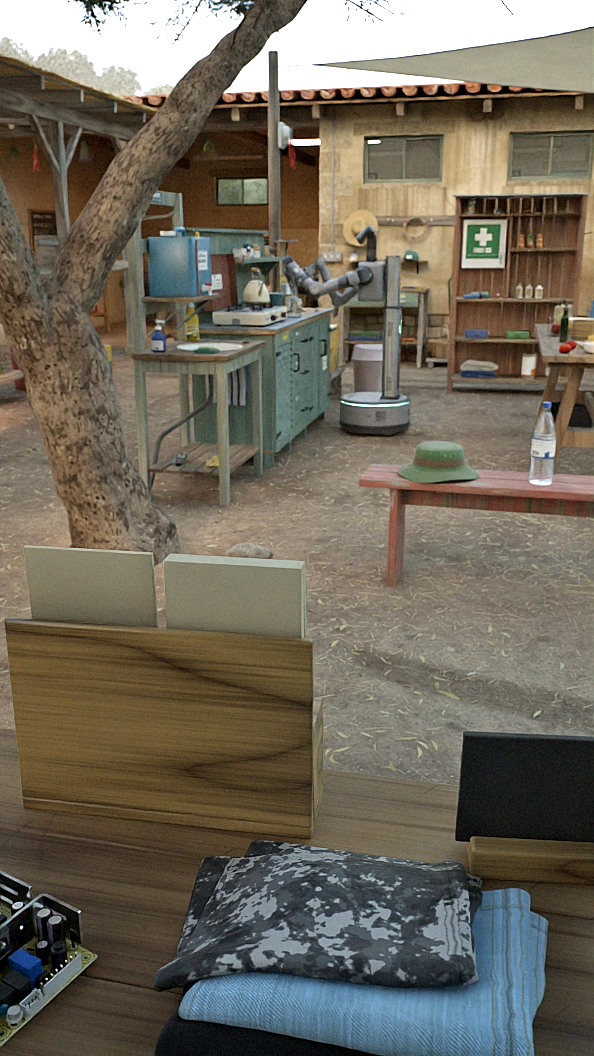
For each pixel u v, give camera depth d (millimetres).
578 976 548
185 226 16668
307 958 506
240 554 3962
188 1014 490
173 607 650
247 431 5679
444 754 2501
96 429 3725
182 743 669
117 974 551
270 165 7011
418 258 10305
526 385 8987
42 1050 499
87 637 658
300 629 637
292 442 6445
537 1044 502
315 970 501
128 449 6236
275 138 6947
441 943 519
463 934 523
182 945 569
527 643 3192
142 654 654
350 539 4320
